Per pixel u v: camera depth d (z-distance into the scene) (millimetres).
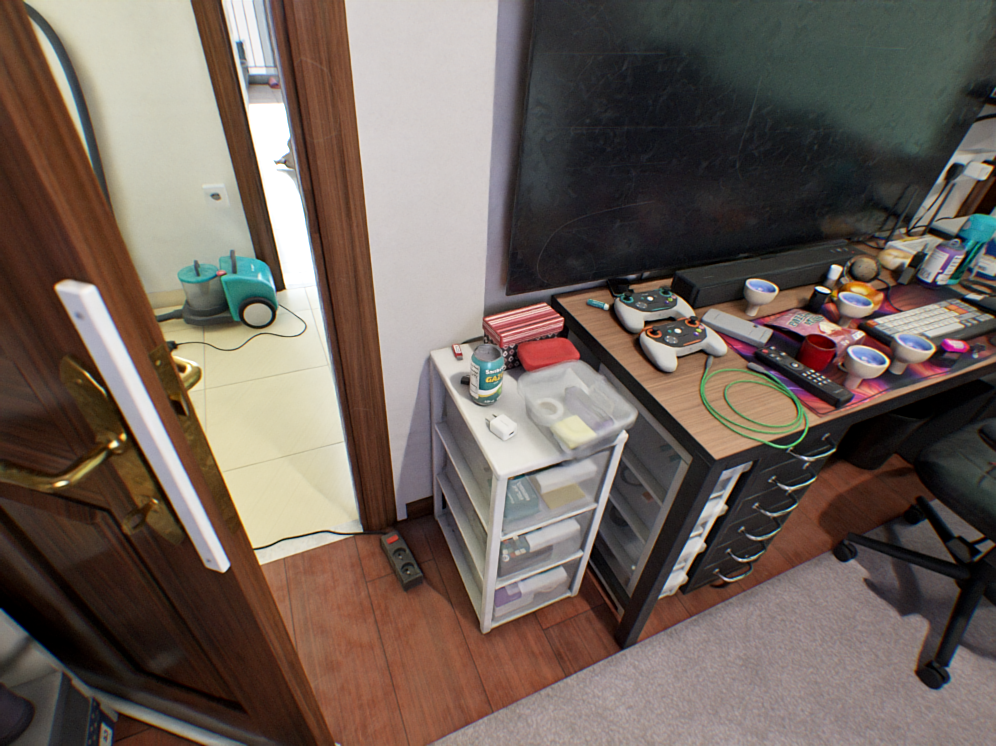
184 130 1986
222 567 524
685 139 1027
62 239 314
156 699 1034
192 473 454
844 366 1043
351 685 1186
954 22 1124
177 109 1939
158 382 396
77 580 711
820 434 961
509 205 1056
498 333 1065
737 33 927
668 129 996
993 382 1599
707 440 870
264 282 2178
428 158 931
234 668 760
